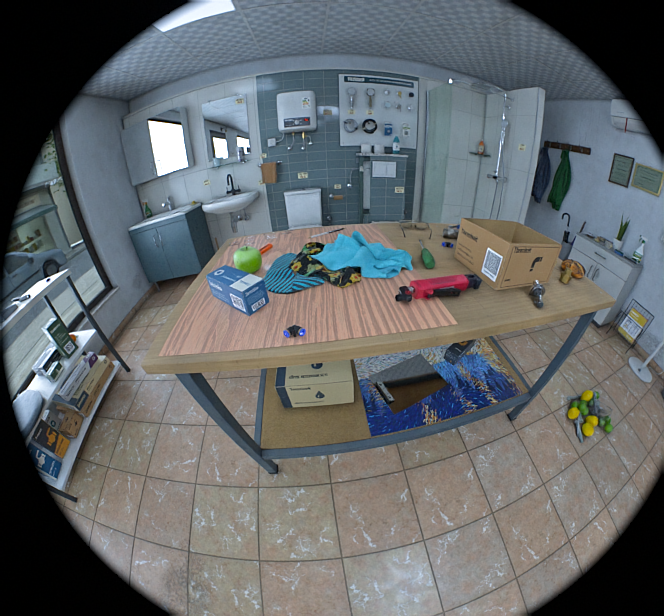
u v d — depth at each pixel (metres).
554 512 0.582
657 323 1.010
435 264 0.631
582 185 1.630
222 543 0.589
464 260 0.627
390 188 2.219
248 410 1.147
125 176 1.550
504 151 1.823
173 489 0.733
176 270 2.080
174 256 1.984
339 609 0.419
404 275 0.575
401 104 1.791
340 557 0.598
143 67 0.806
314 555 0.601
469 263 0.607
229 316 0.453
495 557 0.511
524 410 1.062
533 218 2.550
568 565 0.357
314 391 0.864
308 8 0.725
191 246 1.972
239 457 0.928
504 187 2.002
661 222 0.829
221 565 0.509
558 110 1.500
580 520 0.497
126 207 1.663
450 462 0.903
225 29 0.772
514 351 1.436
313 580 0.515
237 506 0.736
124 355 1.405
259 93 1.546
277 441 0.797
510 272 0.497
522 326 0.439
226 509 0.716
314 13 0.791
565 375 1.205
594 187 1.482
